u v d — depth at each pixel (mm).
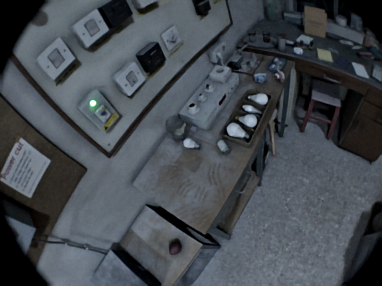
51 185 489
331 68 866
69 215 592
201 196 719
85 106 457
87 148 606
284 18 1959
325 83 1311
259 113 834
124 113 638
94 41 400
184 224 1418
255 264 1142
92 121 497
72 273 629
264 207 1379
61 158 507
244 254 1214
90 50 436
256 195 1454
